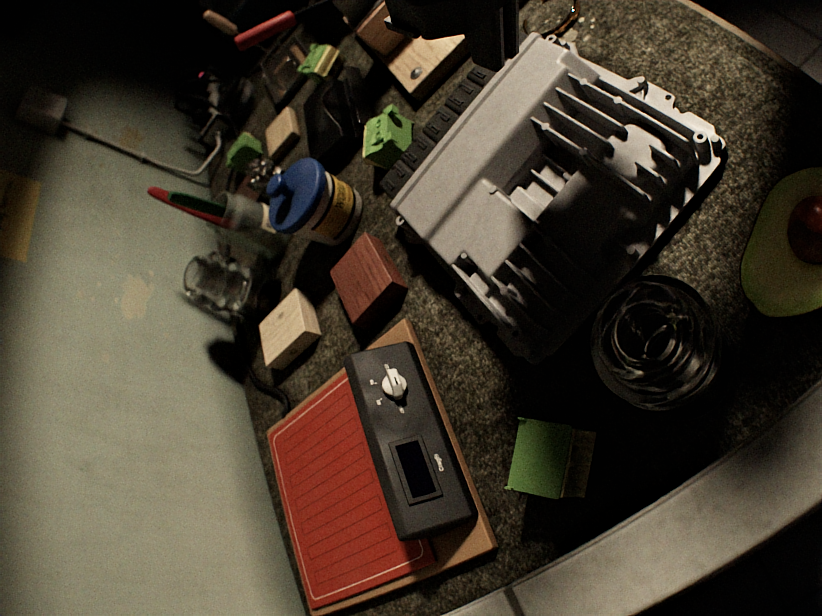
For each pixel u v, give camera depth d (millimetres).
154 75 940
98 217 576
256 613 404
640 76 344
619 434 300
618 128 314
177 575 375
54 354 418
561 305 327
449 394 394
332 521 423
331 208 486
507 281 357
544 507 320
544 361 348
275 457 495
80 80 722
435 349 413
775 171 265
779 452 123
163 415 478
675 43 327
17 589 264
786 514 116
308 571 427
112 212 603
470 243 370
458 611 180
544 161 377
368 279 453
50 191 532
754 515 123
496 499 344
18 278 429
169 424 477
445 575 353
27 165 522
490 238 359
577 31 392
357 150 554
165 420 476
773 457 124
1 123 519
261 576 436
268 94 765
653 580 137
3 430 332
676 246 303
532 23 429
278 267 598
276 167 616
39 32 705
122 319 513
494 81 382
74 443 381
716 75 301
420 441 360
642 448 288
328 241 518
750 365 256
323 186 470
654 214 308
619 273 317
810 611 681
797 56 915
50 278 464
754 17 1002
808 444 118
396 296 450
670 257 304
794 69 264
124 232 599
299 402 511
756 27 996
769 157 268
